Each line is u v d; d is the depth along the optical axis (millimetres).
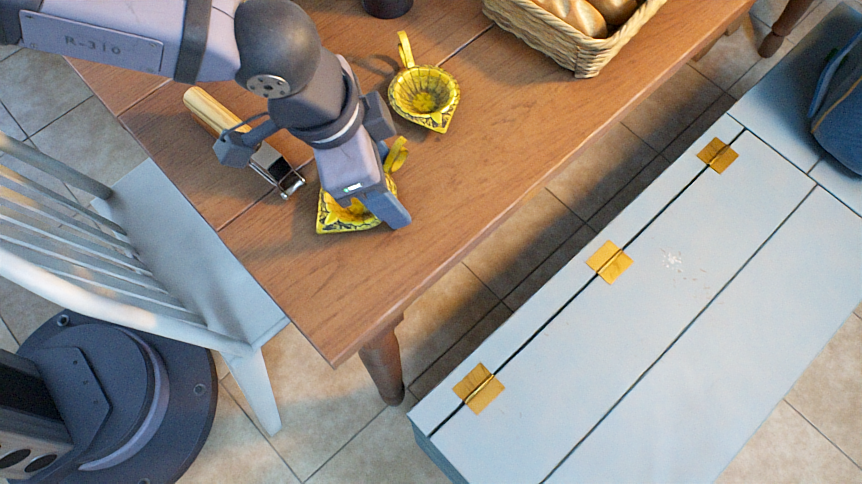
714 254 1032
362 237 702
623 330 980
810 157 1107
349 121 518
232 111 770
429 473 1330
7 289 1493
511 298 1486
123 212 1096
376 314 667
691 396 939
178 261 1063
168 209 1104
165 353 1381
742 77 1748
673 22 829
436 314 1470
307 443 1354
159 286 1018
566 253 1532
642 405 934
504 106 773
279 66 428
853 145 1034
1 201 1588
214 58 415
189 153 746
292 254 694
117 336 1300
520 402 936
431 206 718
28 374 1199
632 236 1045
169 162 741
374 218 684
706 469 897
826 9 1854
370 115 552
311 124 501
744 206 1067
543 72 794
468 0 842
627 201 1590
